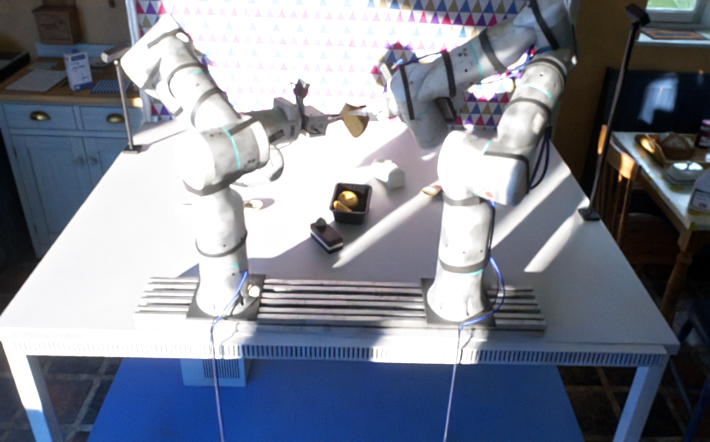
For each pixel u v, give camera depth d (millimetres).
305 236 1900
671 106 3442
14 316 1544
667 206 2635
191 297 1567
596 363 1544
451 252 1458
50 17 3090
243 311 1520
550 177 2298
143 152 2347
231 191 1402
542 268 1804
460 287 1491
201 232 1420
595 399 2615
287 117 1693
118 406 2179
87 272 1707
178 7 2391
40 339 1484
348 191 2089
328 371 2359
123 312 1572
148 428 2105
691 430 2308
